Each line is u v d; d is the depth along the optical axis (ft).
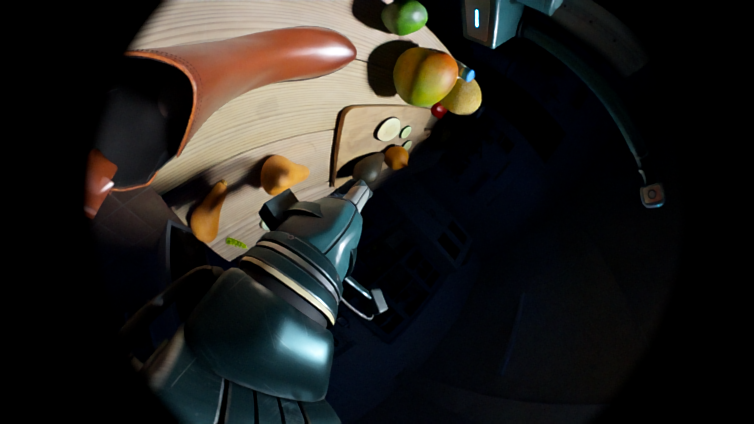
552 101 2.654
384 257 7.556
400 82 0.653
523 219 7.038
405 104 1.115
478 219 9.612
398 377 3.077
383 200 7.938
